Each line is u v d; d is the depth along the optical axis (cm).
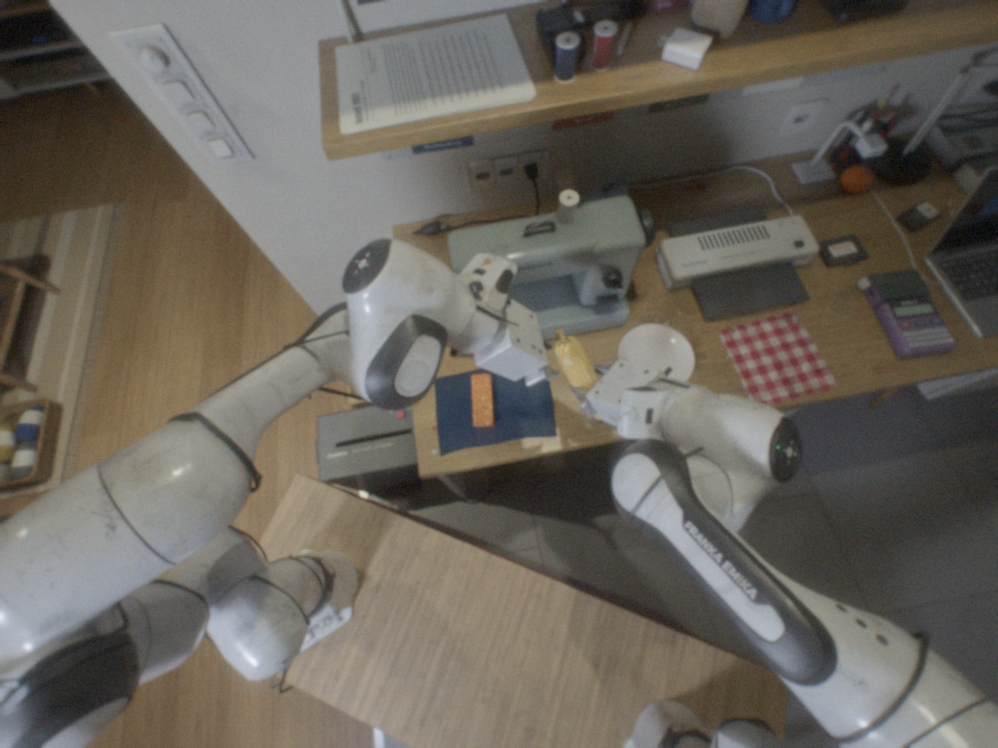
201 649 151.7
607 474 166.3
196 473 37.9
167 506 36.3
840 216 115.8
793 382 99.5
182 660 56.4
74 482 35.9
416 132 69.1
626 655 93.0
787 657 36.7
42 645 35.0
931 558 150.0
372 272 44.6
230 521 41.3
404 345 46.6
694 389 58.5
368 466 133.1
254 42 77.3
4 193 239.5
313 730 141.3
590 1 72.9
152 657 51.5
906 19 72.2
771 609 38.2
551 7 78.4
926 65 106.3
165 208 229.0
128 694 39.2
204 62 78.7
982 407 168.1
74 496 34.9
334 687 93.7
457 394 102.9
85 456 180.4
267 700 145.1
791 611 37.2
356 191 110.2
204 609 58.6
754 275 107.2
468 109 69.5
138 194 233.8
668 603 149.3
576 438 97.6
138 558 35.6
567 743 88.0
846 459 163.7
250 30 75.6
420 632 96.7
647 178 123.9
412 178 109.6
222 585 66.2
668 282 108.2
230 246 217.3
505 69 72.4
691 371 99.8
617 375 70.9
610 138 109.3
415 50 75.5
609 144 110.9
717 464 54.2
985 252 107.7
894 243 111.8
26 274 197.7
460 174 111.1
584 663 92.9
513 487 166.4
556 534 159.4
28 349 200.5
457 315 51.8
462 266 81.8
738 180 122.1
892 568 149.6
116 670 37.9
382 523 105.8
